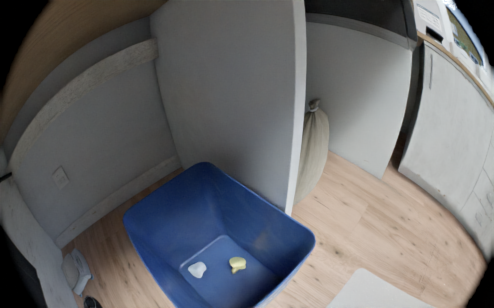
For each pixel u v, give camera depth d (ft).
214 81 1.157
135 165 2.362
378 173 2.428
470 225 0.776
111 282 1.368
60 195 1.441
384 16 0.414
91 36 0.851
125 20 1.079
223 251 1.852
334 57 2.103
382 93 1.841
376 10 0.423
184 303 0.790
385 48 1.440
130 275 1.525
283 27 0.612
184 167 2.801
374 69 1.751
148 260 0.930
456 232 1.147
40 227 0.945
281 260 1.386
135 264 1.655
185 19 1.014
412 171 2.099
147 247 1.204
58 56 0.530
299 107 0.835
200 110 1.499
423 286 0.908
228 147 1.442
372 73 1.807
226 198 1.504
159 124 2.383
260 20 0.660
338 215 2.092
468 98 0.603
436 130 1.477
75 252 1.409
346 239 1.831
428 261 1.167
